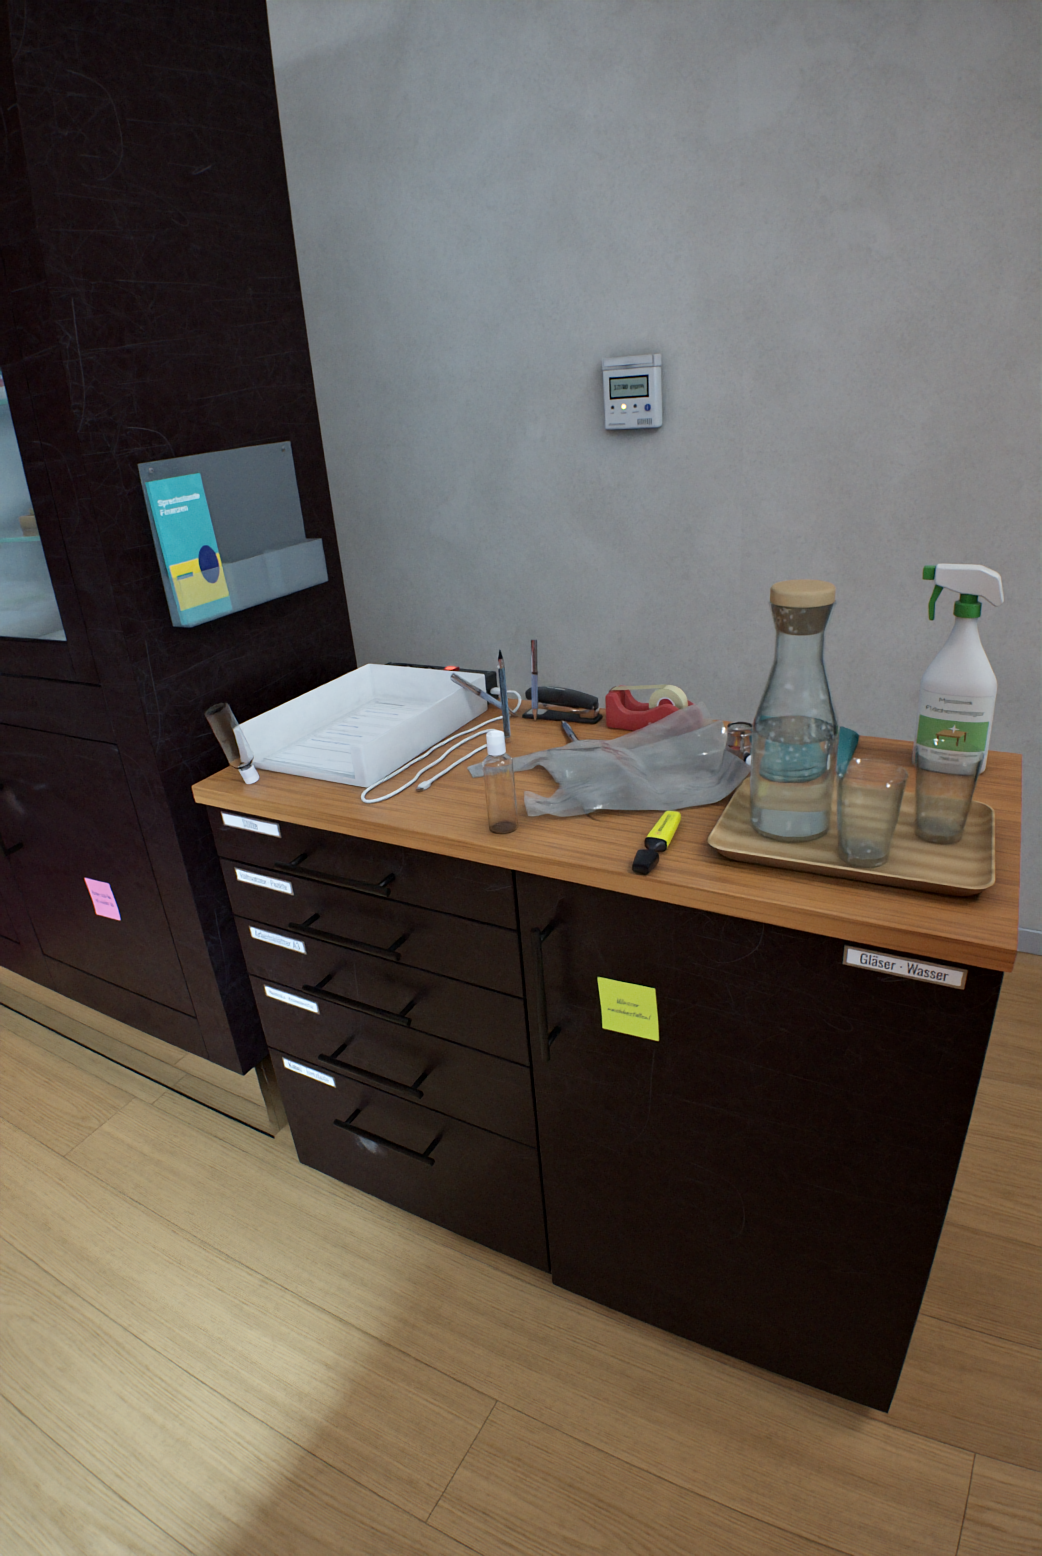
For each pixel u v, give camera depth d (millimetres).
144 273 1158
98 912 1598
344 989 1336
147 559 1248
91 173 1055
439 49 1967
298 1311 1449
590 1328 1387
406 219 2197
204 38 1154
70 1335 1411
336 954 1310
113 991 1705
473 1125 1318
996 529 1839
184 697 1345
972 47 1478
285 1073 1526
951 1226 1487
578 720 1409
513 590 2498
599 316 2070
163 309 1197
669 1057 1063
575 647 2474
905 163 1632
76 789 1468
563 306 2101
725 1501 1117
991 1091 1768
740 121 1743
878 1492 1099
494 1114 1279
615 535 2281
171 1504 1149
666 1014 1038
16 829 1642
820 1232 1059
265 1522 1127
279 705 1531
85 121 1029
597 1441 1215
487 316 2205
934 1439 1155
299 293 1423
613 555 2306
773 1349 1196
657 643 2346
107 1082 2016
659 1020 1047
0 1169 1772
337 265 2347
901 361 1796
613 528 2276
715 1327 1237
